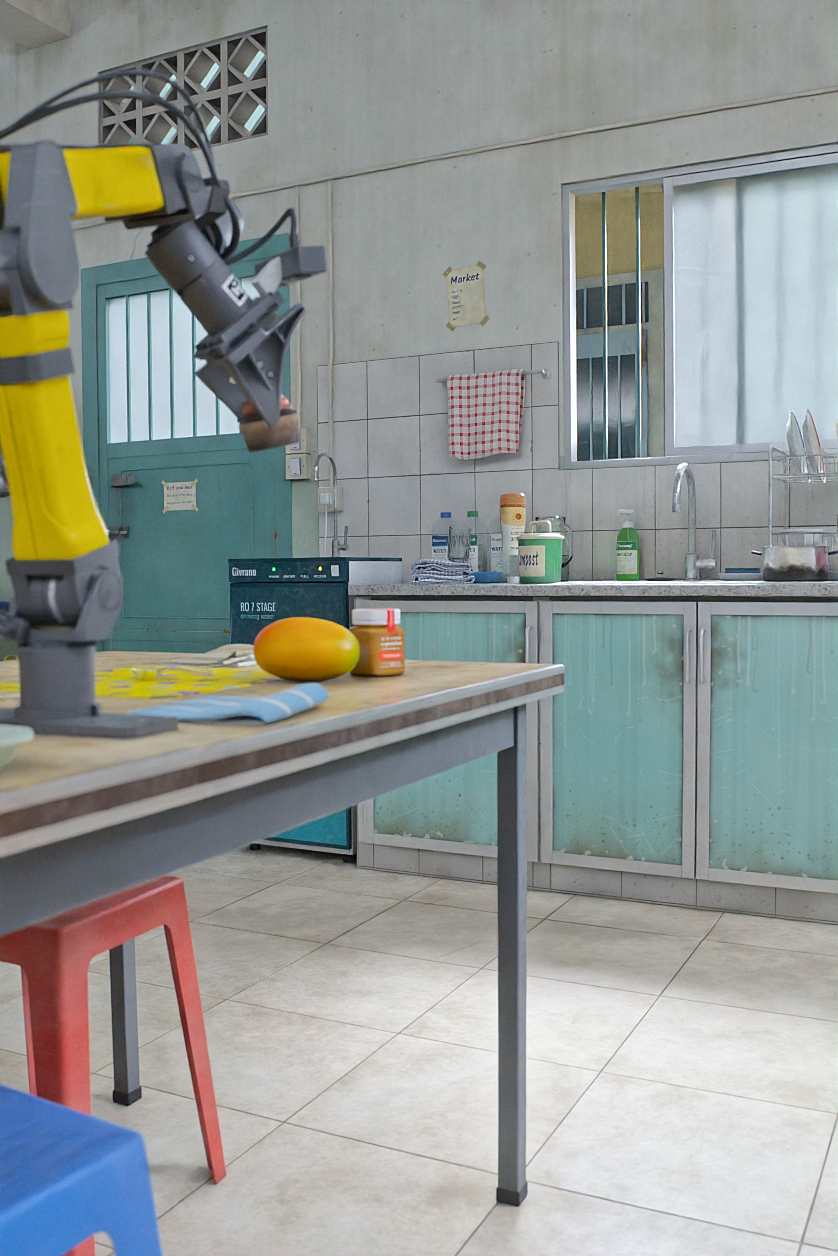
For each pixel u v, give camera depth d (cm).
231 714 97.4
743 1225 150.6
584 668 304.0
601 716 302.6
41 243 86.0
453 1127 179.9
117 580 96.7
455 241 376.8
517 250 367.3
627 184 354.0
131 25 432.7
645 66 345.4
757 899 288.0
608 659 300.9
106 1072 200.4
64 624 95.8
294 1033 217.9
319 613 342.8
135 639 446.2
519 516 345.0
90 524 94.9
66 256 88.9
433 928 282.4
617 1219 152.8
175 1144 174.6
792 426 315.2
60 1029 137.1
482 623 316.6
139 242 435.6
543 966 254.1
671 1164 167.2
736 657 285.9
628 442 626.7
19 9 422.3
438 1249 146.5
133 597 445.9
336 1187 162.1
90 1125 88.3
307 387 405.2
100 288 445.6
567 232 361.5
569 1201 157.6
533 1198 158.6
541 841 311.5
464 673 144.3
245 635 355.2
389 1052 208.9
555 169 360.1
